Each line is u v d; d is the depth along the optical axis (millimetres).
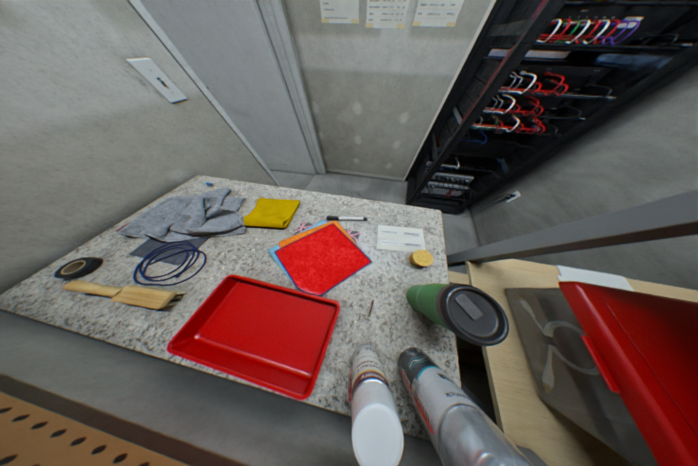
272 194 535
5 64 280
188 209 408
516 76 612
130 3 383
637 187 600
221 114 641
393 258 388
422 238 427
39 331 269
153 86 449
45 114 322
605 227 168
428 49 840
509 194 1123
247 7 759
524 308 299
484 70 800
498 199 1266
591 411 221
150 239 407
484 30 763
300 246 392
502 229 1149
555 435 207
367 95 1103
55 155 343
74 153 363
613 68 648
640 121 638
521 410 220
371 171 1845
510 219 1106
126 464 123
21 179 317
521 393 231
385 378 195
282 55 928
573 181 805
